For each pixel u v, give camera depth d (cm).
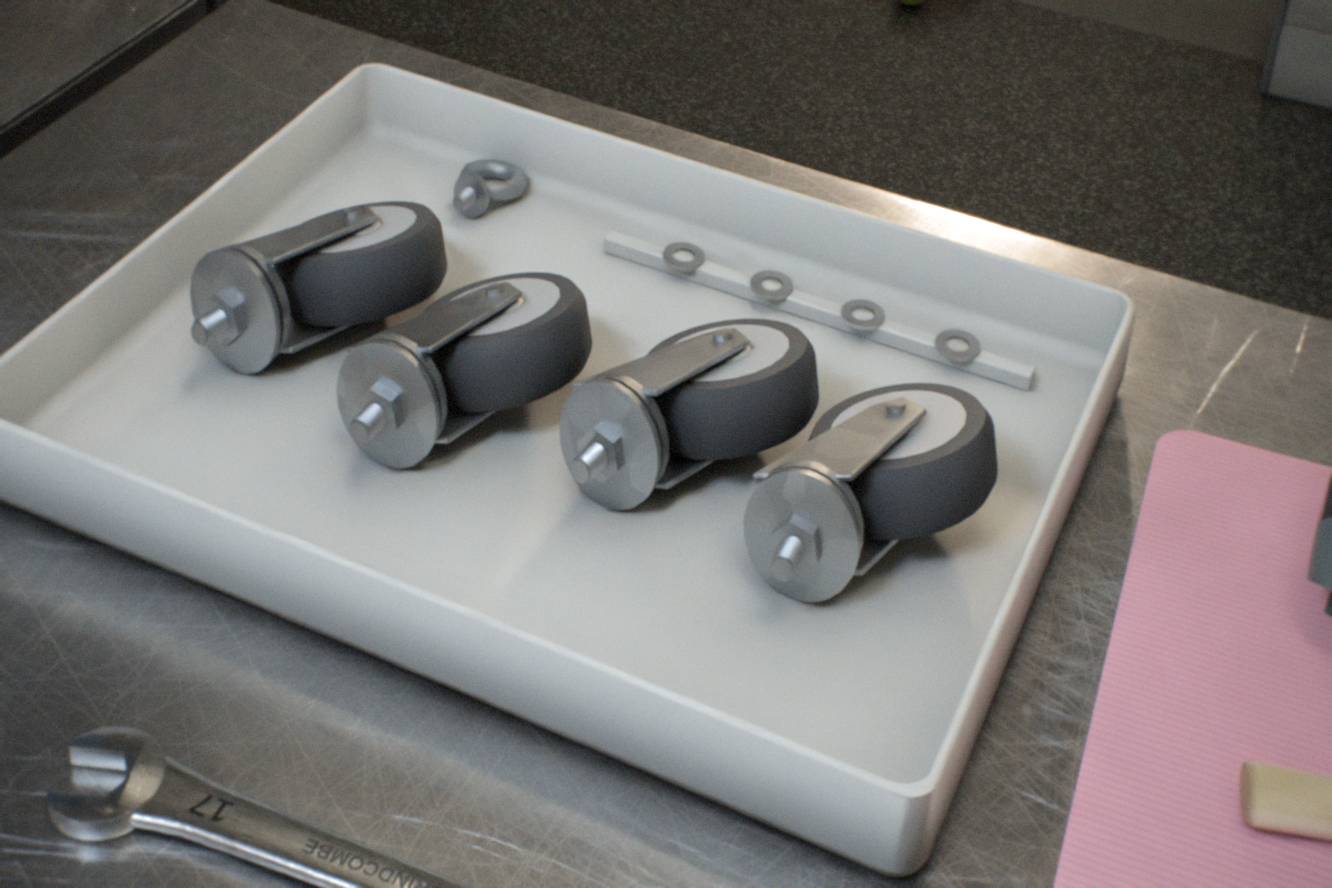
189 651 69.3
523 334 76.3
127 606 70.9
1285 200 289.0
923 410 73.9
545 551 73.6
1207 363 86.0
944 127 302.0
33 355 77.1
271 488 75.7
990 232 93.7
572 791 65.0
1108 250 276.4
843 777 61.4
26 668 68.3
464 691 67.7
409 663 68.3
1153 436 81.8
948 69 316.9
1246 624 72.7
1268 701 69.7
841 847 62.7
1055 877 63.3
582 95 304.5
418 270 81.3
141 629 70.0
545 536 74.3
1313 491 79.0
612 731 65.2
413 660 68.1
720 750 63.3
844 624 71.3
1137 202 287.0
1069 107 308.6
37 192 92.1
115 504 71.6
